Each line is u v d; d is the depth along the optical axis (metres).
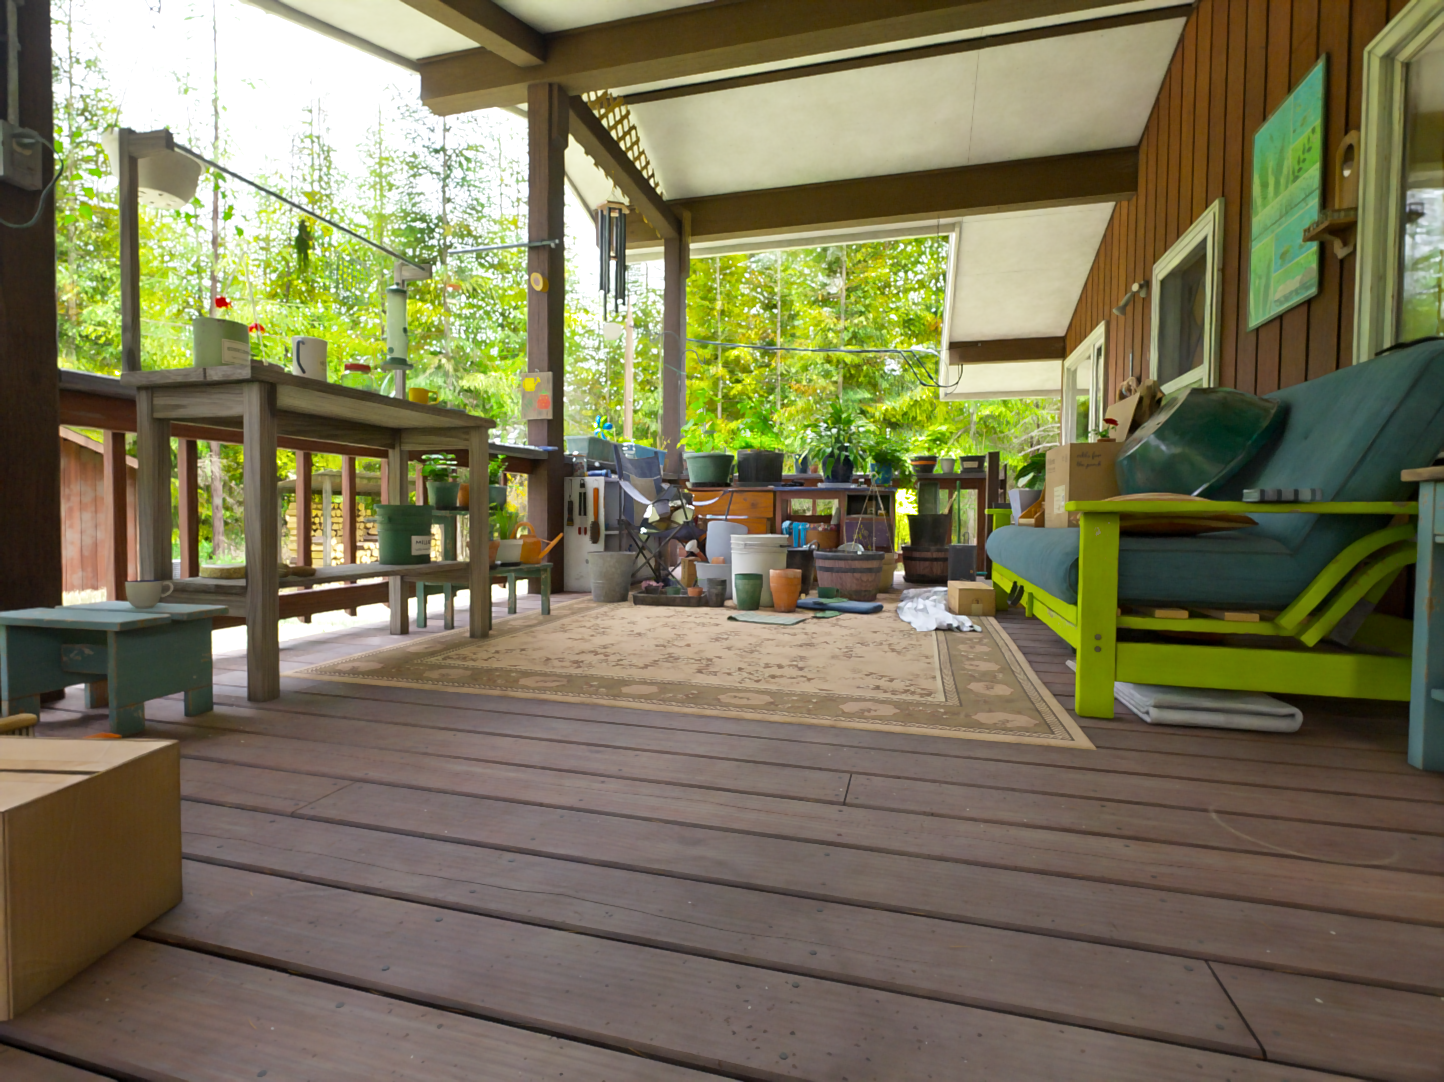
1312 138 2.801
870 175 5.612
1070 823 1.076
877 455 4.768
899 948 0.761
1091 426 6.390
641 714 1.636
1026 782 1.239
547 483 3.968
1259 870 0.935
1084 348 6.603
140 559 1.796
